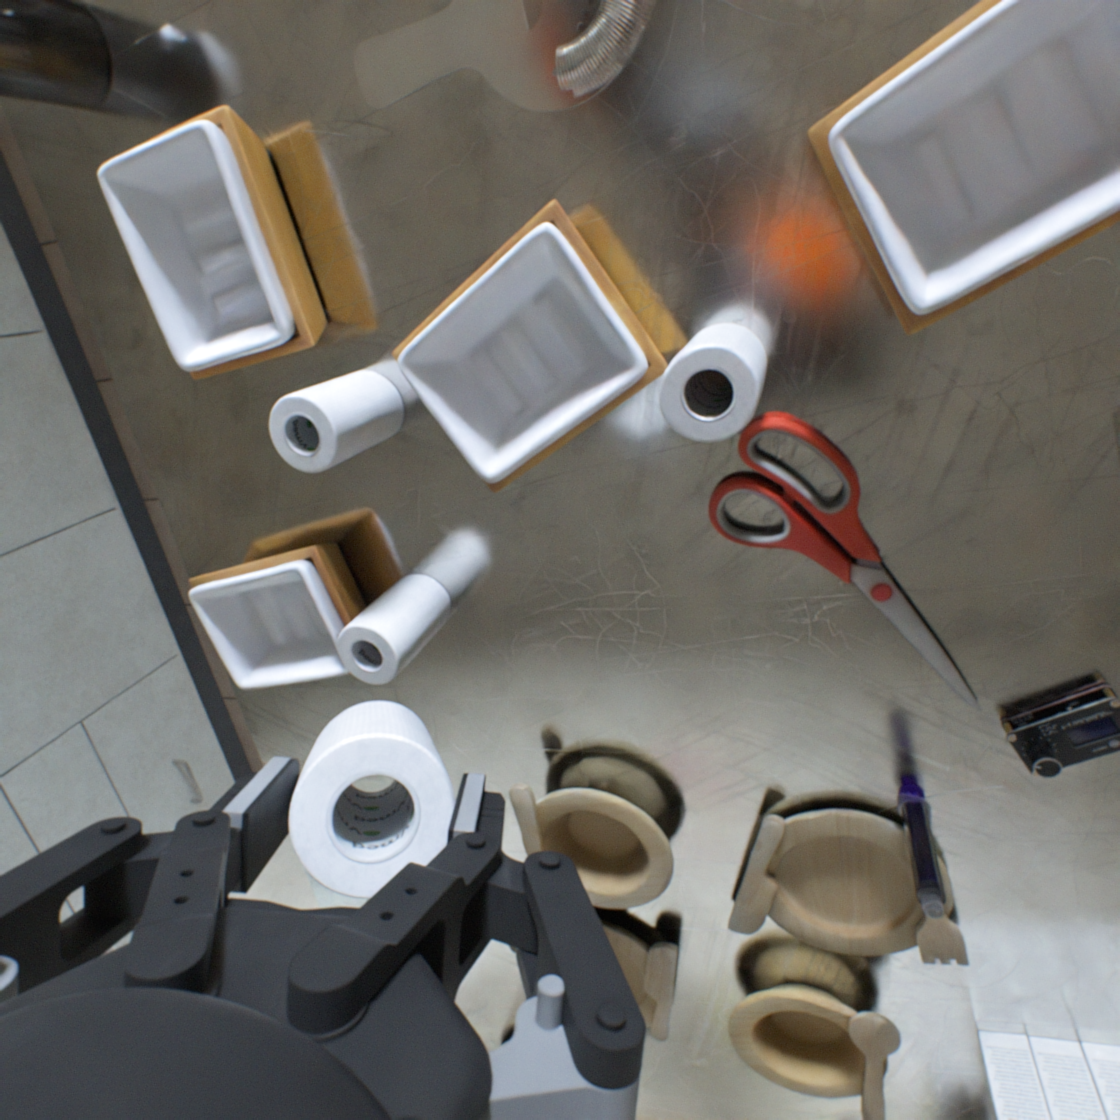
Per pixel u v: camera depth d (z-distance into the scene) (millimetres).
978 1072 534
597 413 372
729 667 454
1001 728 416
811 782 472
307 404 379
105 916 160
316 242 419
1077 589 371
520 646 497
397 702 557
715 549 424
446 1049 113
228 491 519
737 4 313
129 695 1681
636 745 503
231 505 524
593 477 428
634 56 333
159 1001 84
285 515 512
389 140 382
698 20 320
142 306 475
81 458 1581
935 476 370
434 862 162
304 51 376
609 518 436
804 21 309
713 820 510
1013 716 411
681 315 374
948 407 354
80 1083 73
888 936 491
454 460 452
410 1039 114
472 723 542
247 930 136
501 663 509
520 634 493
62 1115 69
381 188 394
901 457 371
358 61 369
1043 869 446
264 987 122
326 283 428
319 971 115
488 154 370
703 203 349
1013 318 331
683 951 577
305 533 514
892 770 449
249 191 379
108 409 1707
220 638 520
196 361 420
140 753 1706
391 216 399
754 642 441
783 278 353
